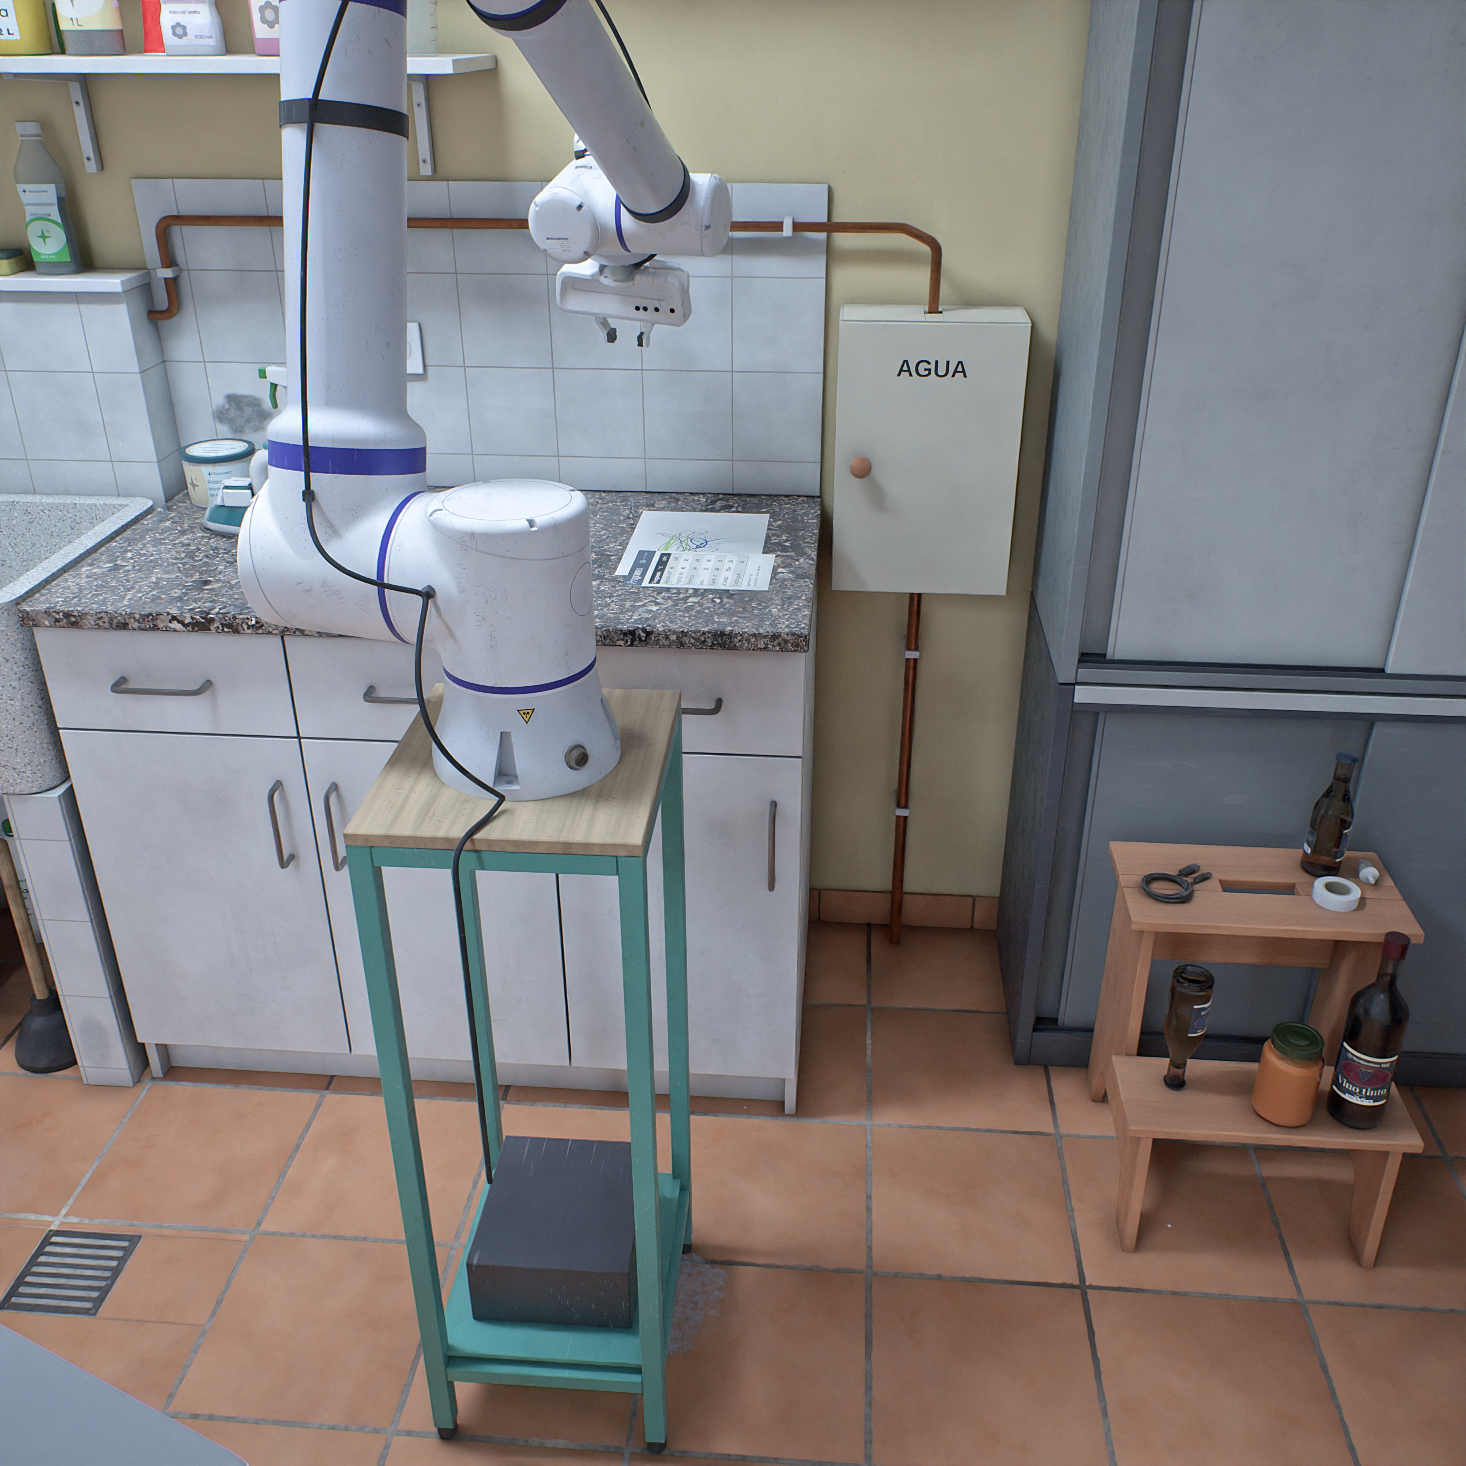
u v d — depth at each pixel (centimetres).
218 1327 192.4
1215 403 188.3
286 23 128.2
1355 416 187.5
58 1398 83.1
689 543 216.8
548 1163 185.6
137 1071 236.4
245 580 141.4
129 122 220.1
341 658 195.3
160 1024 229.5
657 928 212.2
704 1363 187.3
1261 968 229.6
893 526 225.3
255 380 236.7
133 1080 235.4
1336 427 188.4
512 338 229.8
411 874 211.4
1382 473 190.7
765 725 194.6
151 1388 183.9
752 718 194.3
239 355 234.9
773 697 192.5
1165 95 173.8
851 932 275.1
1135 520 196.6
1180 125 173.1
